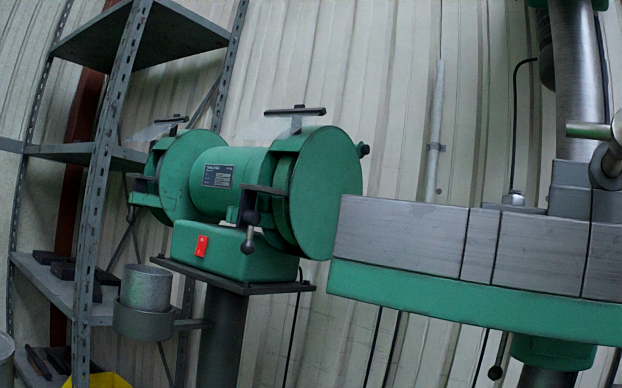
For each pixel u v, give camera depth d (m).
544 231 0.159
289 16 1.197
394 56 0.969
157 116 1.537
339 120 1.062
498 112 0.801
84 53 1.454
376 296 0.205
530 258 0.162
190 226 0.796
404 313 0.889
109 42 1.328
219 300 0.784
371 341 0.907
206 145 0.925
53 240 1.678
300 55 1.147
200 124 1.364
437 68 0.877
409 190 0.907
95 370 1.512
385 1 1.001
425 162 0.908
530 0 0.548
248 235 0.609
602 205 0.176
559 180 0.238
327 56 1.092
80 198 1.786
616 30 0.627
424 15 0.930
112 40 1.308
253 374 1.091
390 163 0.943
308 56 1.143
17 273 1.523
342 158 0.736
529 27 0.777
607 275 0.137
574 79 0.432
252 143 1.207
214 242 0.749
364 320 0.925
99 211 0.955
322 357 0.973
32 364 1.311
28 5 1.462
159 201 0.836
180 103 1.459
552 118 0.725
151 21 1.138
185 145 0.876
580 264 0.147
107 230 1.657
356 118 1.012
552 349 0.341
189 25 1.156
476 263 0.177
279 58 1.194
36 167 1.577
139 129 1.605
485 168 0.811
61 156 1.253
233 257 0.716
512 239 0.168
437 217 0.192
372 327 0.910
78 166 1.761
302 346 1.031
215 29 1.195
